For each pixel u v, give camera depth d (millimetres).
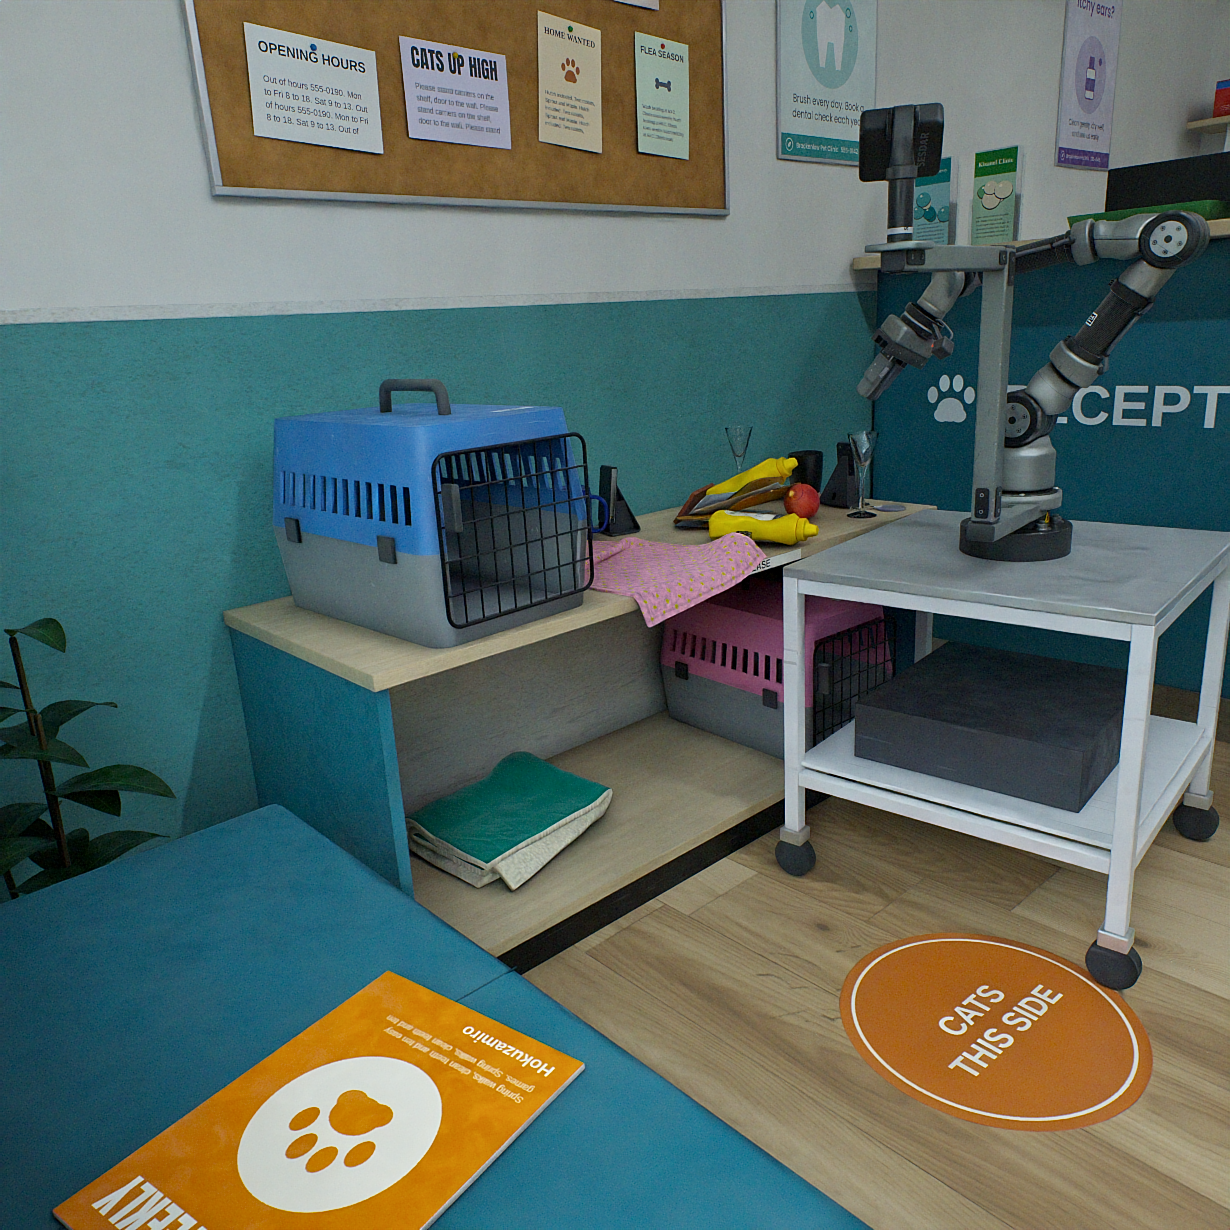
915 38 2532
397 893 978
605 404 2048
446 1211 624
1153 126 3529
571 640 2066
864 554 1678
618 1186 634
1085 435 2282
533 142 1810
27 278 1333
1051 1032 1369
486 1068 733
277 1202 632
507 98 1756
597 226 1956
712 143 2107
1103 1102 1248
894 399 2617
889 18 2449
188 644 1558
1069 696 1669
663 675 2224
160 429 1476
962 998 1444
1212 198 2255
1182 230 1363
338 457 1381
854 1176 1162
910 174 1112
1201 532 1695
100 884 1026
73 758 1198
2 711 1151
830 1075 1315
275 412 1587
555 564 1536
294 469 1471
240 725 1638
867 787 1649
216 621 1581
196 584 1550
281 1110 706
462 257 1766
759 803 1845
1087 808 1509
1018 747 1527
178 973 874
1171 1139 1192
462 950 882
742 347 2297
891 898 1697
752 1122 1246
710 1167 644
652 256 2065
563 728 2094
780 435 2445
